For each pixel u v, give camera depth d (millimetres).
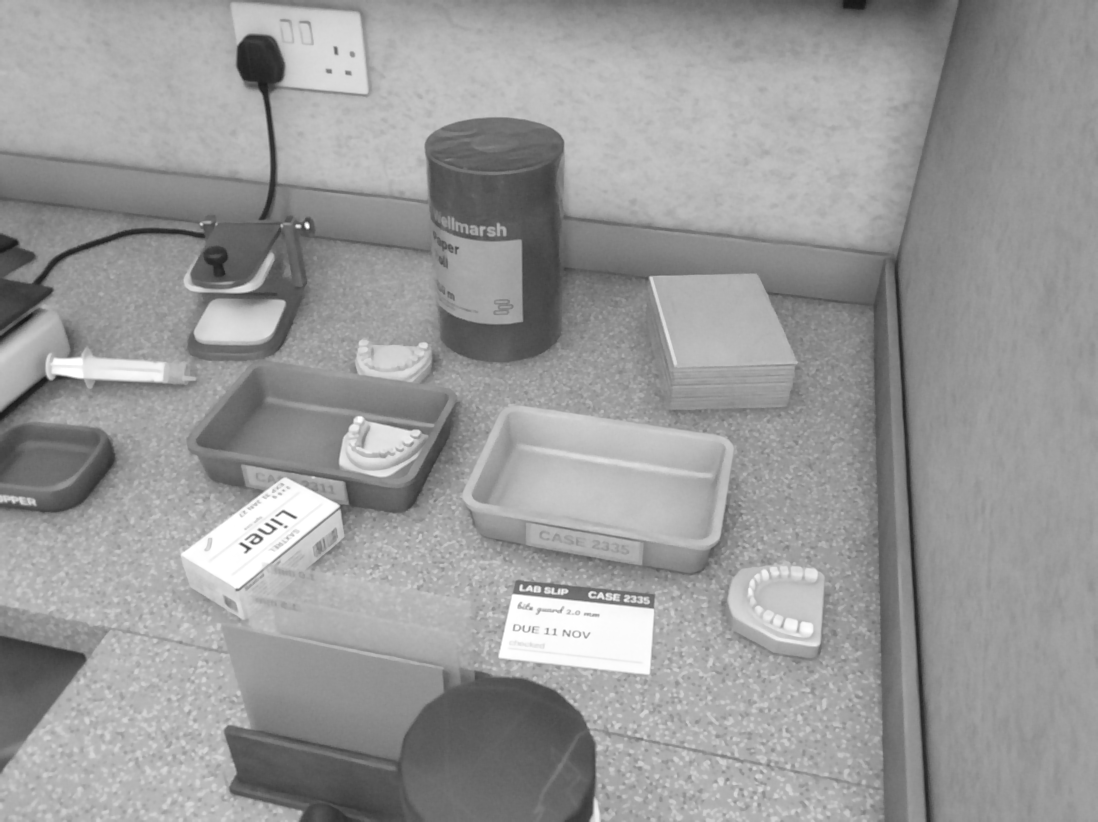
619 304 1079
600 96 1023
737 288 1008
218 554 731
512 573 766
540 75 1024
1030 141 555
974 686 500
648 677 690
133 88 1146
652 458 852
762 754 642
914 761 571
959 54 844
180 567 769
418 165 1118
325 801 606
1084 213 440
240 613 724
